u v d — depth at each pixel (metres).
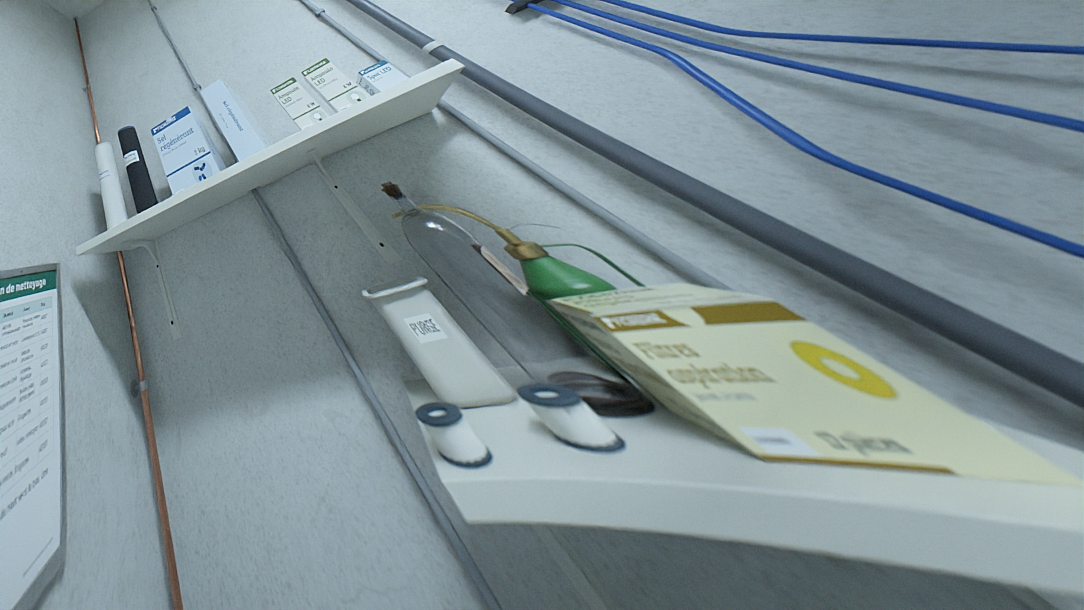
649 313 0.346
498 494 0.324
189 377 0.655
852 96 0.480
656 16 0.564
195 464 0.599
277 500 0.534
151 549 0.563
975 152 0.443
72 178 0.900
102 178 0.811
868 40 0.478
